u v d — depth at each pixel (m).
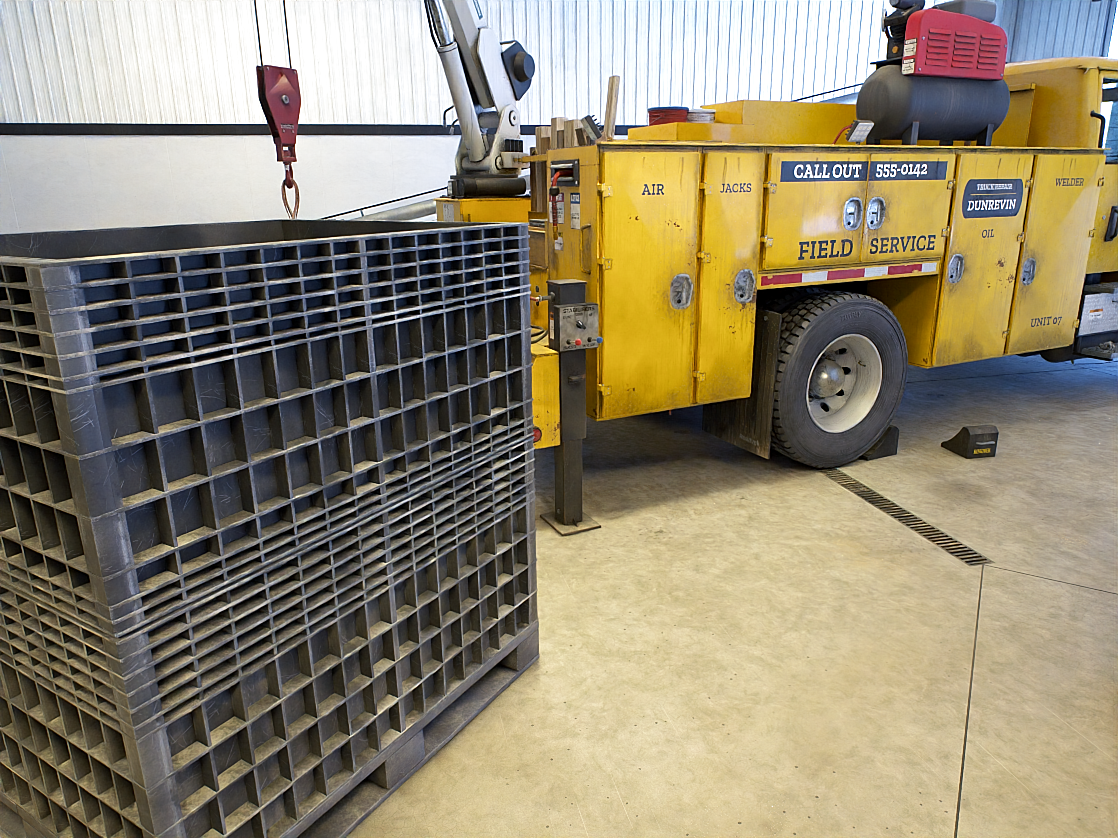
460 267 2.180
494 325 2.406
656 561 3.584
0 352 1.418
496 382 2.459
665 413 5.889
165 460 1.537
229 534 1.689
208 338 1.580
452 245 2.119
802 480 4.531
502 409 2.452
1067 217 4.988
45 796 1.942
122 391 1.444
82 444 1.353
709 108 6.311
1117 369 7.043
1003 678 2.710
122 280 1.371
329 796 2.008
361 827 2.116
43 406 1.413
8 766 1.957
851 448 4.689
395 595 2.189
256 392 1.697
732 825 2.106
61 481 1.458
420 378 2.108
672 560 3.591
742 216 3.865
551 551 3.696
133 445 1.477
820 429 4.561
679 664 2.814
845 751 2.373
